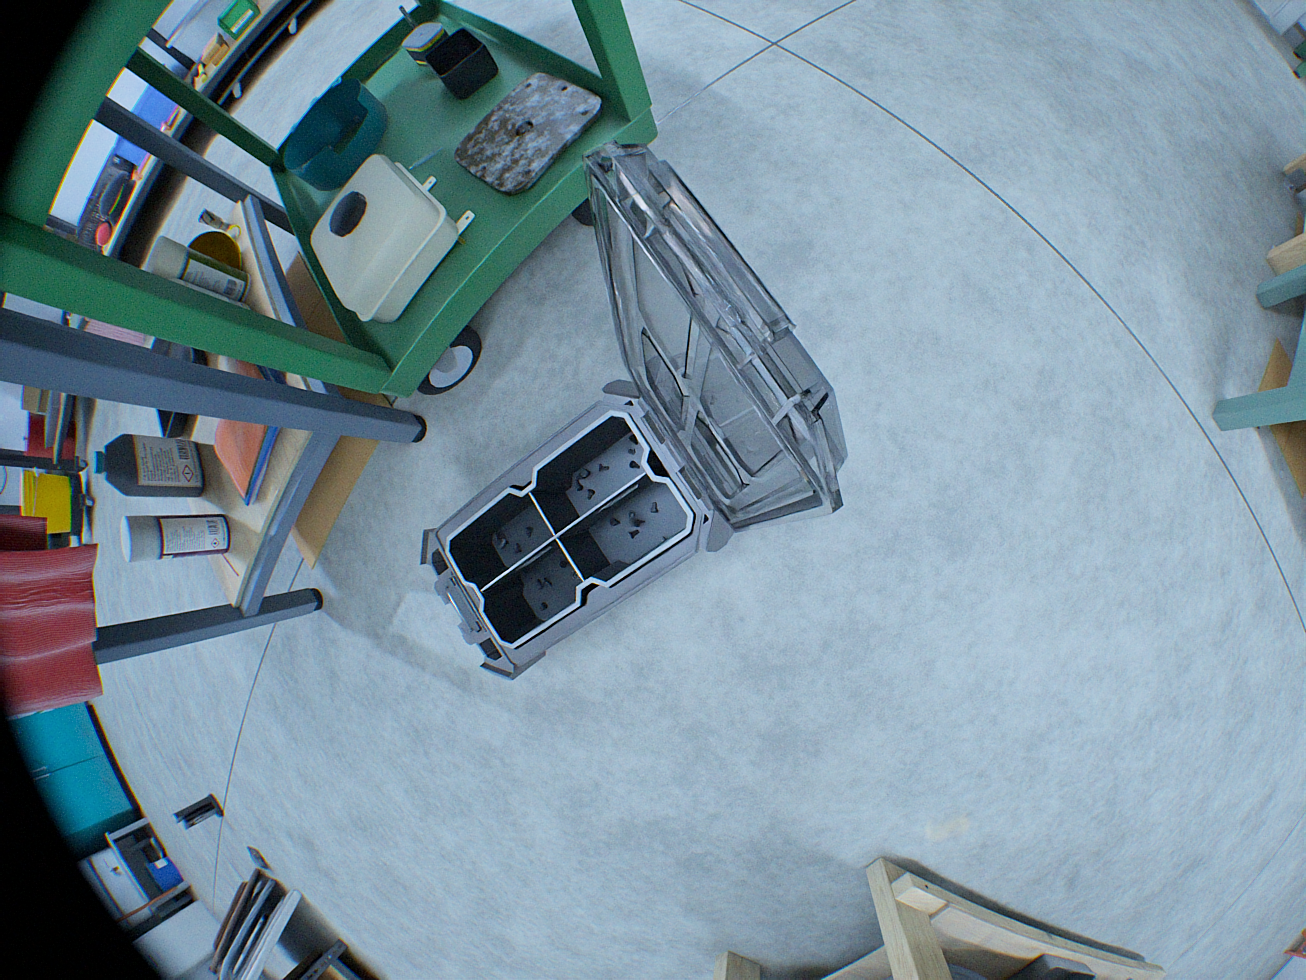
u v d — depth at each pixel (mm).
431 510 636
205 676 592
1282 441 639
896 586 628
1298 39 735
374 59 533
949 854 586
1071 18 731
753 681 618
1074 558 629
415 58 521
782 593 628
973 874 581
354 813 578
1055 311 661
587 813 596
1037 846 583
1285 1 649
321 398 426
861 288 662
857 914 575
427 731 604
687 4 718
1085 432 645
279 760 581
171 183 741
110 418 655
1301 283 533
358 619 619
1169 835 571
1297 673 596
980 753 605
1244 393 651
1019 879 576
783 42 705
